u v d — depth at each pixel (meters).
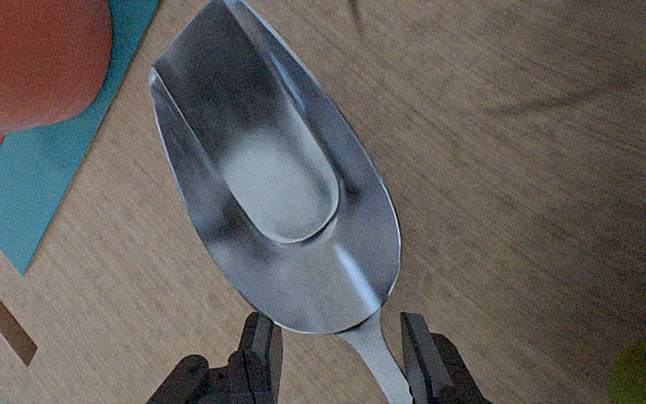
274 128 0.155
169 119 0.149
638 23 0.141
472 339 0.161
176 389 0.131
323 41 0.167
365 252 0.157
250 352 0.142
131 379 0.217
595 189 0.146
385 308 0.169
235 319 0.193
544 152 0.148
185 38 0.142
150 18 0.188
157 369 0.211
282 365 0.187
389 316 0.169
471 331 0.160
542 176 0.149
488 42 0.149
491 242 0.155
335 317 0.161
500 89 0.149
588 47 0.143
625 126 0.143
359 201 0.154
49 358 0.236
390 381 0.157
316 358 0.181
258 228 0.174
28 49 0.132
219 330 0.196
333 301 0.163
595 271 0.149
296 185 0.164
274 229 0.174
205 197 0.154
